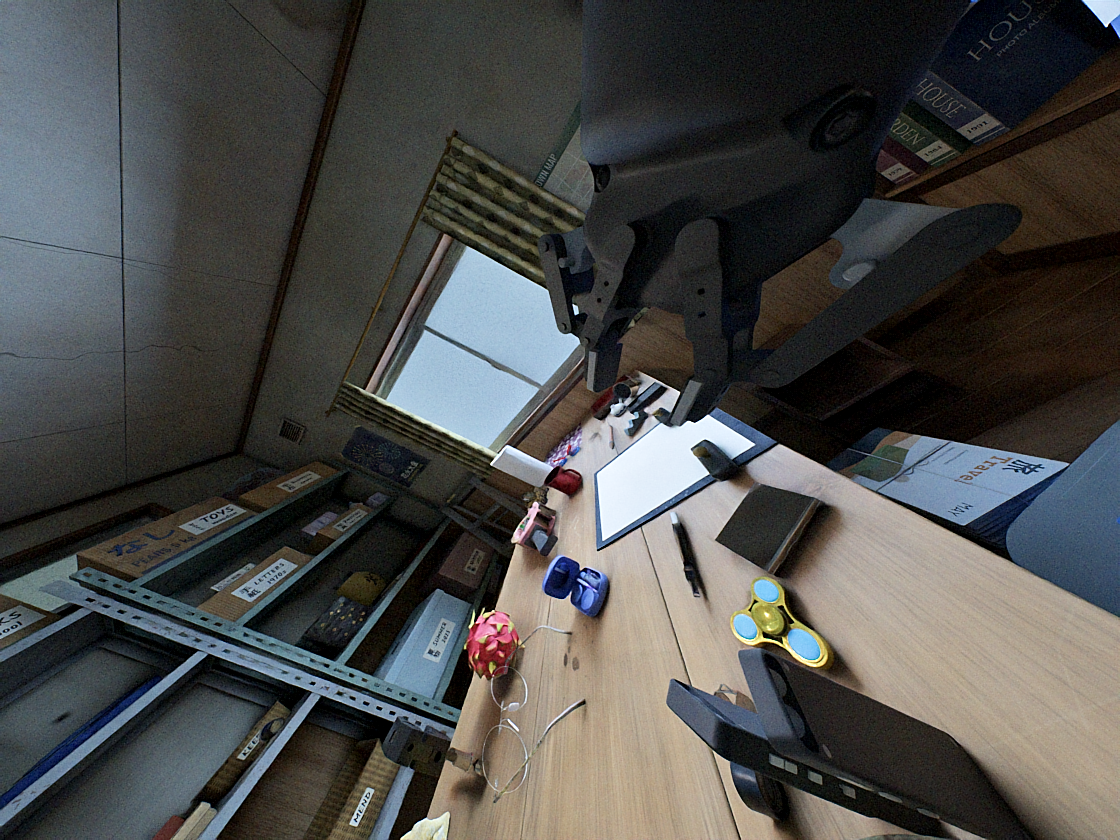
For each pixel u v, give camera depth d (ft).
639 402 2.571
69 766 1.929
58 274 2.441
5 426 2.840
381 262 3.730
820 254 3.072
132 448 4.009
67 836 2.195
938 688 0.445
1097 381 1.881
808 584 0.670
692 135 0.196
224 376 4.351
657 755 0.668
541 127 2.921
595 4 0.172
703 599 0.845
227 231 3.145
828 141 0.182
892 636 0.517
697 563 0.949
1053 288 2.445
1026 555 1.141
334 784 2.840
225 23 2.228
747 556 0.793
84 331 2.810
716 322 0.281
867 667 0.515
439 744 1.000
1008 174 2.104
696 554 0.977
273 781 2.793
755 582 0.736
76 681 2.768
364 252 3.703
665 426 1.849
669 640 0.839
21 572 3.310
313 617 4.030
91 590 3.191
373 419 4.627
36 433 3.067
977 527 1.641
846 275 0.208
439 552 5.885
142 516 4.260
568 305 0.448
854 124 0.171
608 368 0.518
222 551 3.820
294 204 3.474
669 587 0.969
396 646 3.706
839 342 0.233
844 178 0.186
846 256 0.216
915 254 0.180
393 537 5.699
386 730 3.425
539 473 3.383
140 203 2.523
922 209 0.181
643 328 3.652
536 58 2.705
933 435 2.385
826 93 0.170
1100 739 0.339
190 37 2.152
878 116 0.167
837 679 0.533
